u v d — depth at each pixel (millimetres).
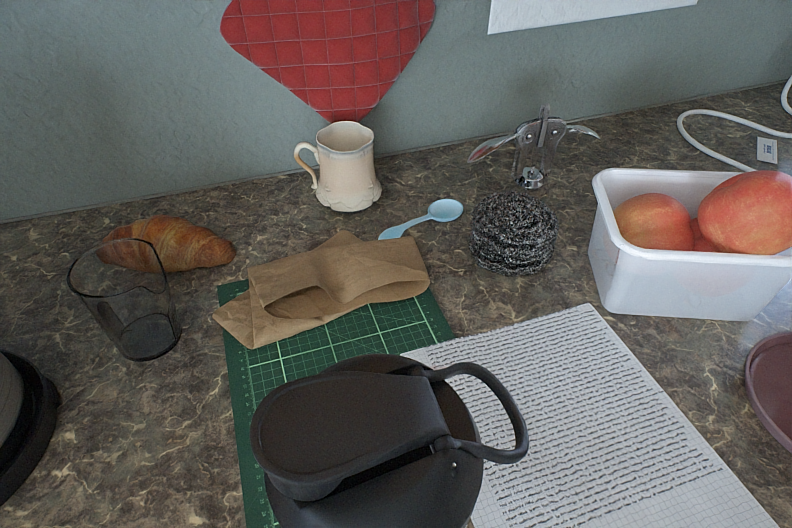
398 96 728
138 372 505
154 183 698
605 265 550
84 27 561
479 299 573
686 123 847
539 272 603
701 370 507
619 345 528
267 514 407
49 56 568
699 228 546
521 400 482
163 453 446
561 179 736
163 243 580
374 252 589
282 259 588
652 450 448
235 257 621
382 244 602
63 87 591
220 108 661
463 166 760
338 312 538
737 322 550
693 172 566
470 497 188
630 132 828
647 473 434
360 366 211
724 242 483
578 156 779
